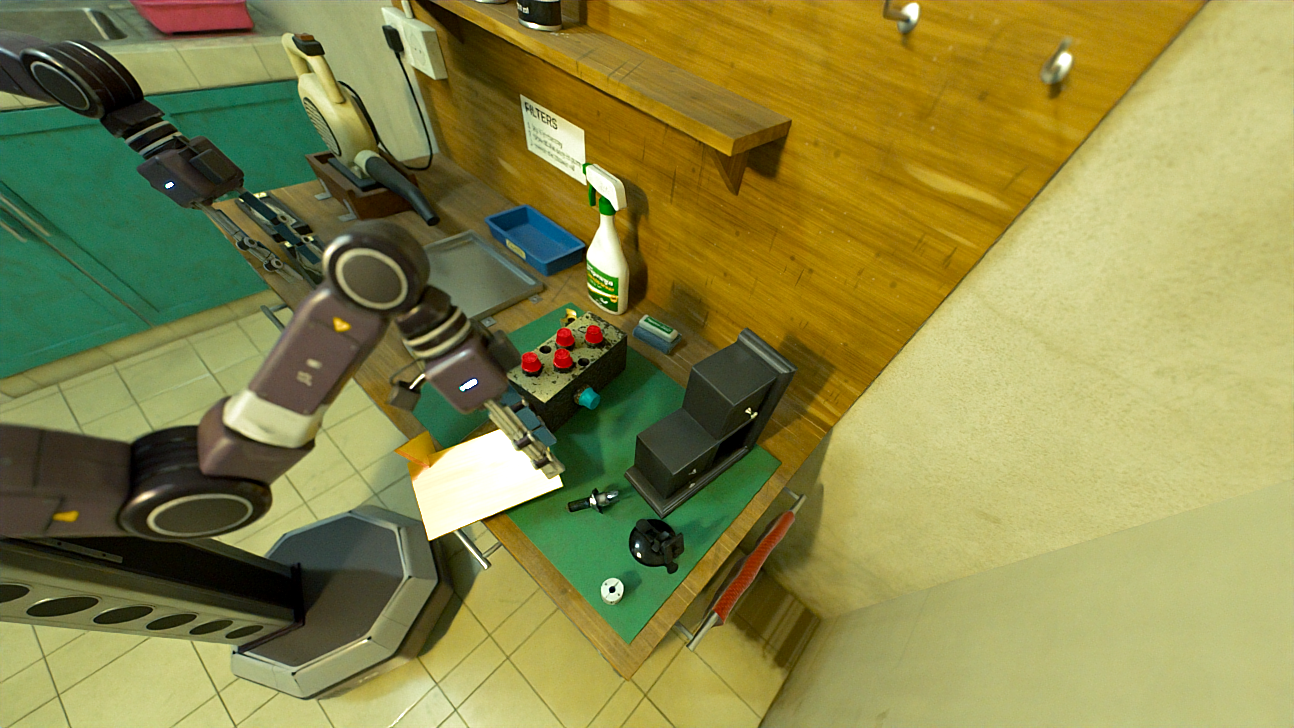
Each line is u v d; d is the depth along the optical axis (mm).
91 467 329
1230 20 311
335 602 1011
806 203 586
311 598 1009
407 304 339
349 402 1627
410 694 1131
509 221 1021
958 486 717
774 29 490
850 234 571
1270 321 382
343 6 1128
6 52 469
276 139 1518
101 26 1340
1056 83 373
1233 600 402
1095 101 364
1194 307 409
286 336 330
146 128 536
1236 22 310
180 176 560
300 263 836
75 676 1054
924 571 906
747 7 495
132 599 646
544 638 1255
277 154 1545
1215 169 354
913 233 519
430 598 1114
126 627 688
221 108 1376
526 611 1290
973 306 538
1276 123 323
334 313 329
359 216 956
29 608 562
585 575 580
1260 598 385
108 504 330
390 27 929
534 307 889
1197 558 461
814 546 1150
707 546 631
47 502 304
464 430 686
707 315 860
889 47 433
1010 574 717
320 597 1012
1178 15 314
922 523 825
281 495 1385
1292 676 330
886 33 428
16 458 297
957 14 388
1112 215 409
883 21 424
